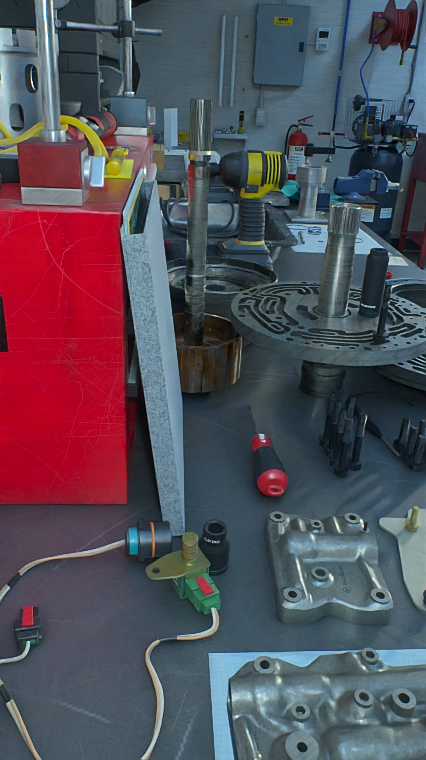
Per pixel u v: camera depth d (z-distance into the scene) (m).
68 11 0.988
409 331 0.685
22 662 0.401
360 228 1.665
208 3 4.251
